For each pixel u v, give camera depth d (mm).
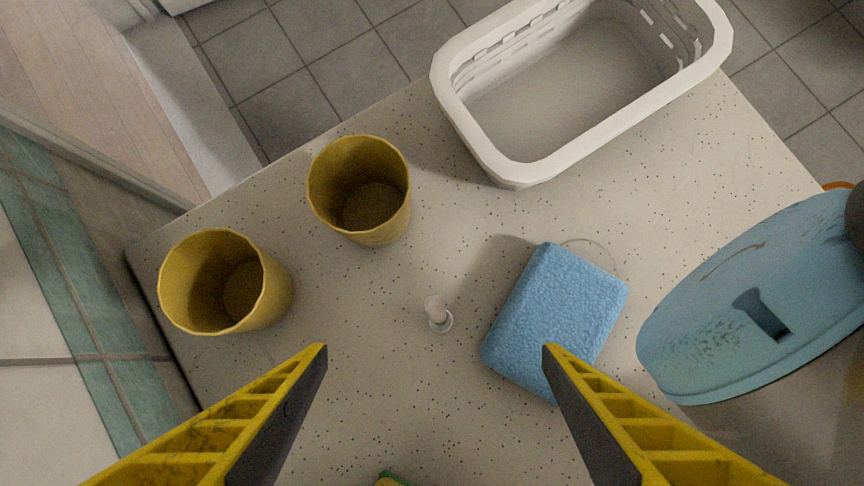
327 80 1215
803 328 127
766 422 137
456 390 311
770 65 1200
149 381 284
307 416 310
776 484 86
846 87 1184
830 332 124
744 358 135
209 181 1166
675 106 348
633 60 353
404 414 309
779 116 1173
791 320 128
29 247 257
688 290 186
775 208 331
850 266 126
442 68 291
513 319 298
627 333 316
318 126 1191
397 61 1222
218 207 339
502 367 294
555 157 278
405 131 348
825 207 149
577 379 135
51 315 244
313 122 1193
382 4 1256
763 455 144
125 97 1221
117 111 1213
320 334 320
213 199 340
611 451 103
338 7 1257
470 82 332
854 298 125
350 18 1250
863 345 122
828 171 1142
